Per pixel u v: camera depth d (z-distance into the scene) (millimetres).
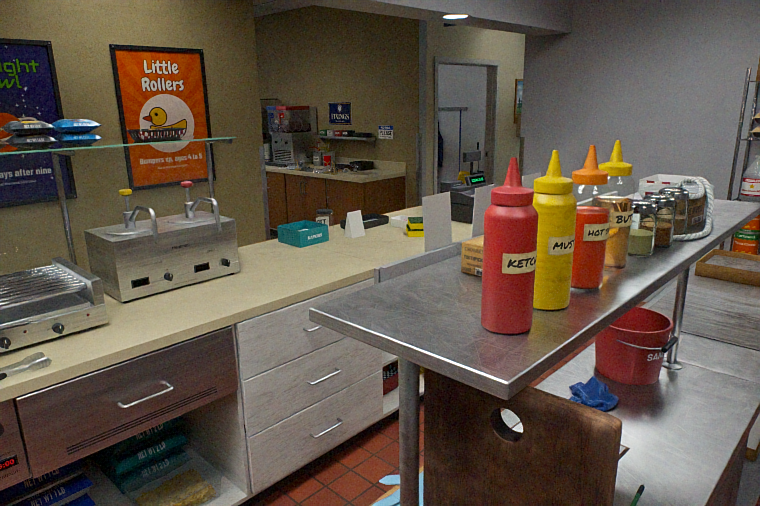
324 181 5988
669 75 4042
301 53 6824
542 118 4801
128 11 3585
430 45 5680
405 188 6064
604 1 4248
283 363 2206
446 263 912
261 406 2150
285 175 6459
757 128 3472
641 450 1189
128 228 2188
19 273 1978
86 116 3514
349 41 6214
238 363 2109
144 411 1797
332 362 2394
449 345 608
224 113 4206
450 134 9003
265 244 2940
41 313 1774
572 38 4477
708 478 1098
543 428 637
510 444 673
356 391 2543
